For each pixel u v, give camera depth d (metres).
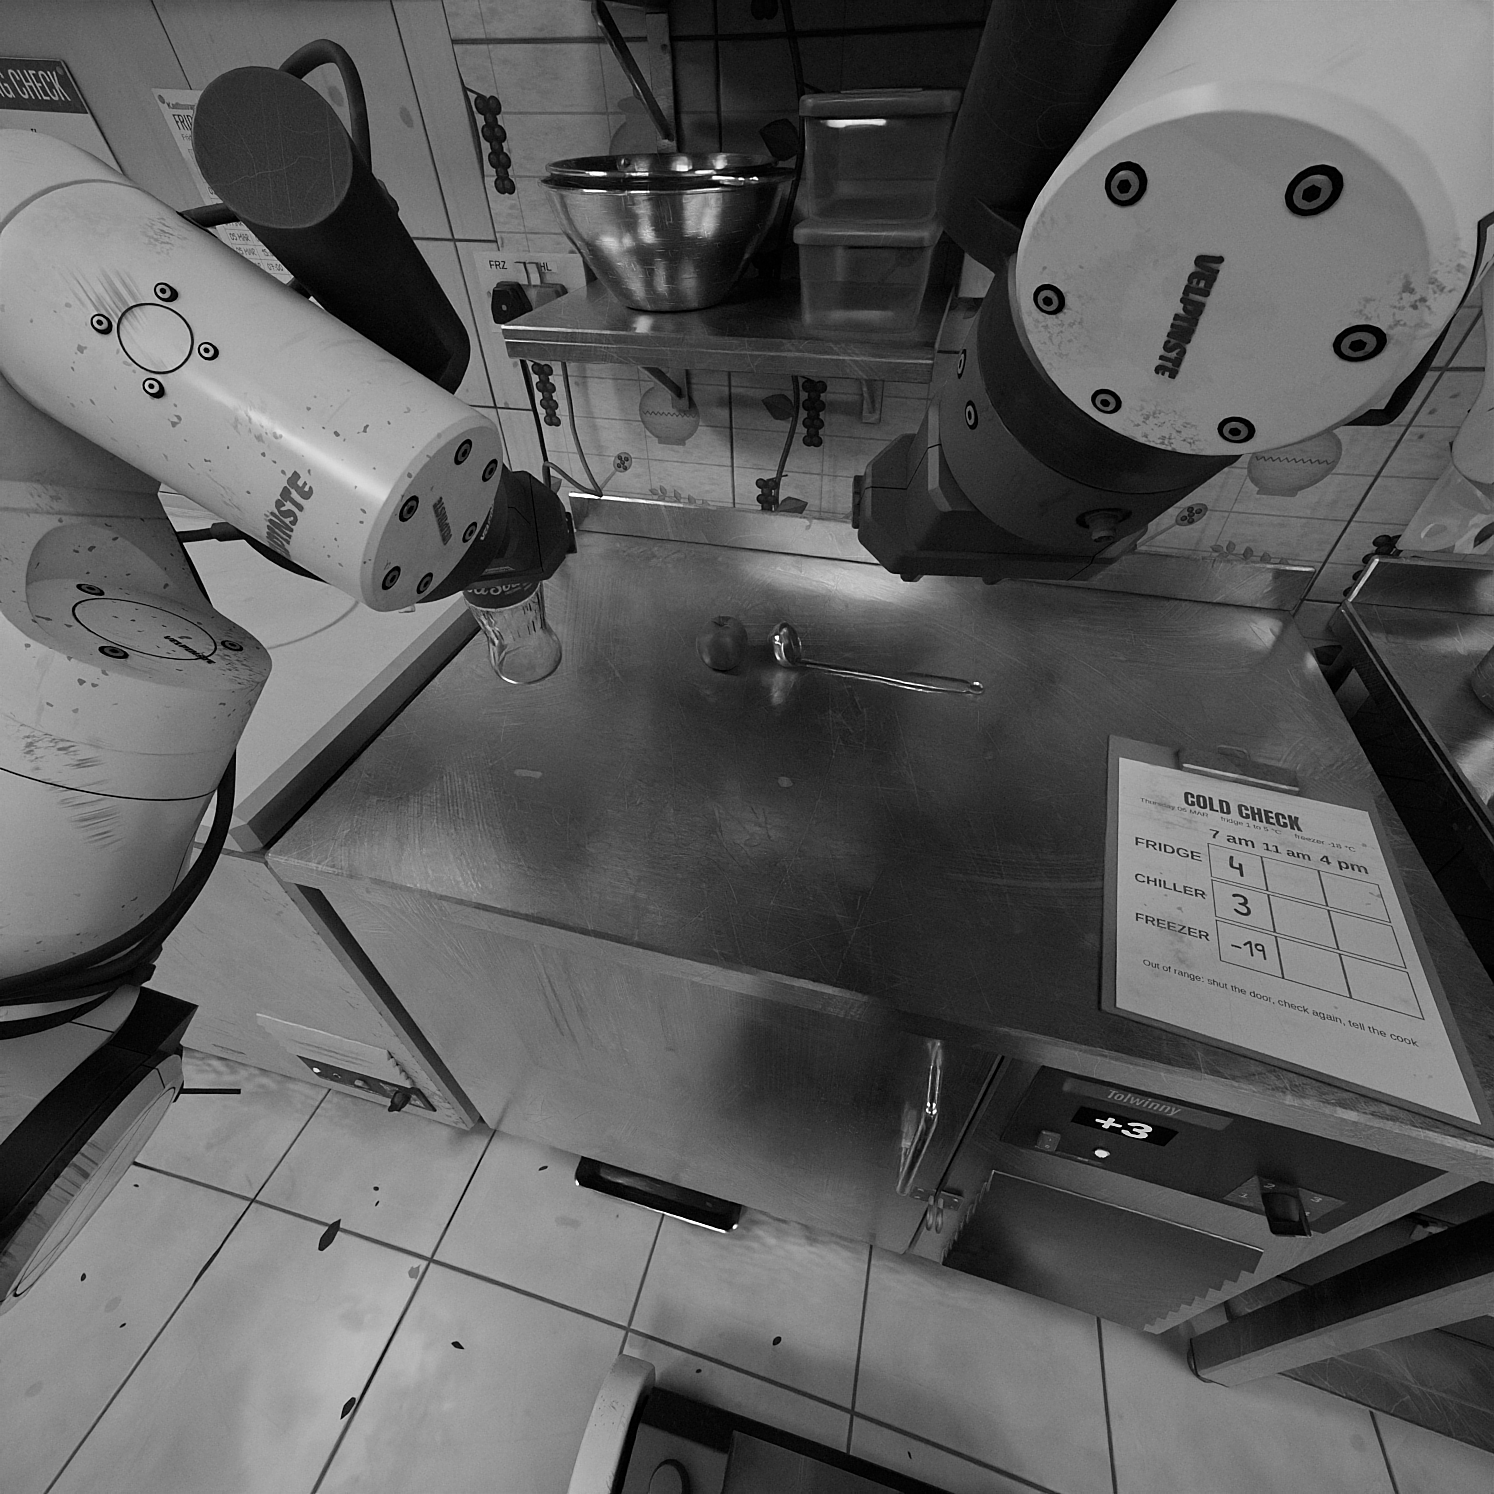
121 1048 0.256
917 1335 1.053
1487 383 0.169
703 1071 0.764
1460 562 0.837
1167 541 0.929
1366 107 0.089
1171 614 0.914
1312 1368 0.909
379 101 0.840
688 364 0.677
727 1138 0.884
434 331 0.235
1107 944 0.564
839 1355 1.038
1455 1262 0.632
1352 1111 0.476
